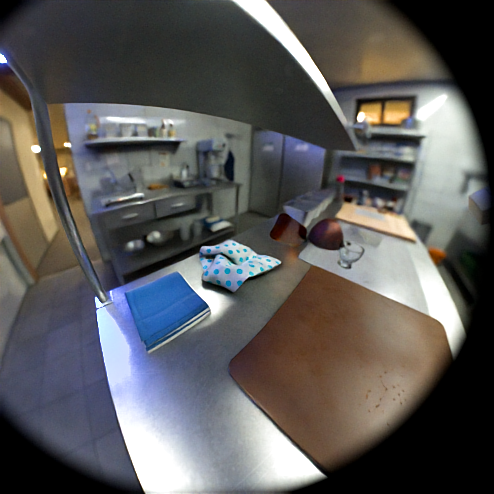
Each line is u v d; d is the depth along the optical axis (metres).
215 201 2.794
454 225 1.073
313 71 0.154
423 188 1.359
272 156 2.656
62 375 0.617
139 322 0.259
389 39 0.683
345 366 0.161
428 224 1.247
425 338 0.145
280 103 0.260
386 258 0.399
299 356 0.195
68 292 1.291
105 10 0.060
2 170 1.203
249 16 0.076
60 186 0.218
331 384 0.145
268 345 0.222
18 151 1.588
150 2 0.062
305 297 0.308
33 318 0.940
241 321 0.285
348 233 0.596
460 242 1.016
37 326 0.884
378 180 1.865
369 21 0.608
